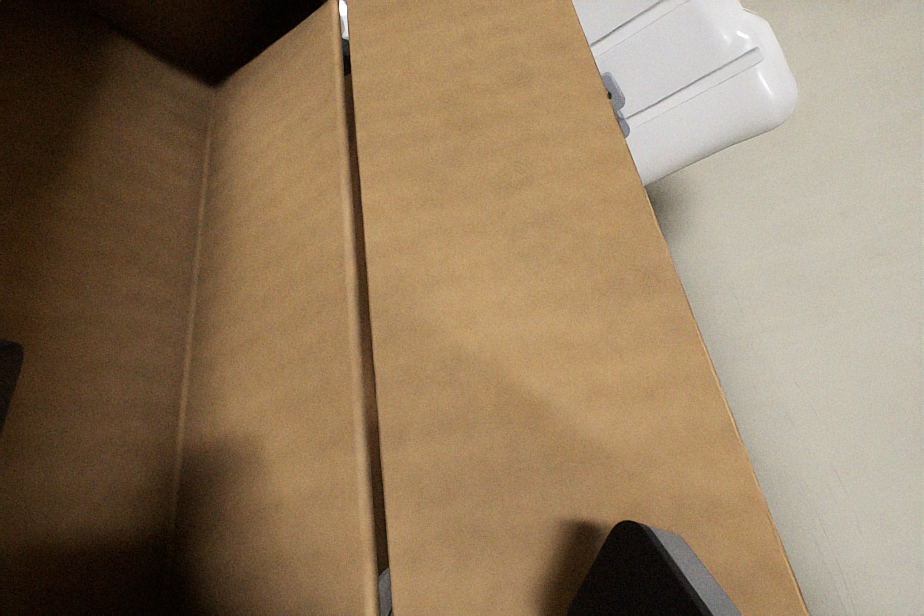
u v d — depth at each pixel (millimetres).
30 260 140
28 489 121
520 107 139
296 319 133
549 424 103
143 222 169
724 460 94
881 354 320
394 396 111
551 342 110
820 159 376
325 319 126
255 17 197
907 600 281
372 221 132
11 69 156
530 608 90
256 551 117
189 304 169
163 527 139
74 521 125
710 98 270
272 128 173
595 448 99
